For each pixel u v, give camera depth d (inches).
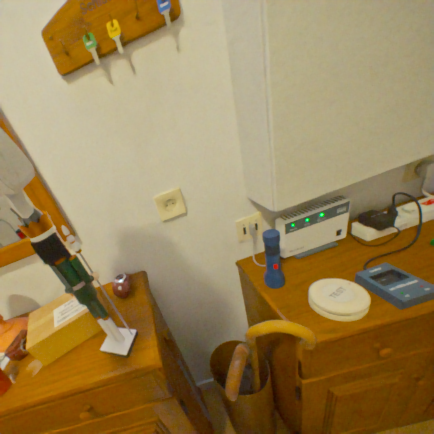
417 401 26.91
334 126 17.08
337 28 14.10
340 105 16.37
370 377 22.95
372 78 15.66
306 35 14.15
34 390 19.58
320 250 25.11
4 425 21.36
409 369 22.56
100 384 18.41
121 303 24.88
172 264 29.54
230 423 40.15
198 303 33.72
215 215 26.34
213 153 22.71
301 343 17.54
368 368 21.78
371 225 23.12
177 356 25.39
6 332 25.84
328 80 15.50
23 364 22.75
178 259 29.20
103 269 29.05
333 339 17.99
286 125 16.77
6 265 27.55
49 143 21.05
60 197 23.76
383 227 22.32
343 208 22.92
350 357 20.44
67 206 24.33
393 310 17.69
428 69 15.65
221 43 18.31
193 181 24.03
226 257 29.67
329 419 26.95
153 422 23.34
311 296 19.95
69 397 19.83
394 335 19.17
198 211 25.90
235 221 26.83
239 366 16.28
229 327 37.24
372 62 15.17
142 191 24.14
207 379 45.20
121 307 24.33
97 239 26.71
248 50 16.04
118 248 27.60
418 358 21.55
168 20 16.43
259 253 28.79
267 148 18.14
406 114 17.06
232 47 17.75
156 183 23.82
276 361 28.17
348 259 23.08
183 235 27.39
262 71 15.44
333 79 15.50
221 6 17.18
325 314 19.04
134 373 17.99
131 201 24.62
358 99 16.26
